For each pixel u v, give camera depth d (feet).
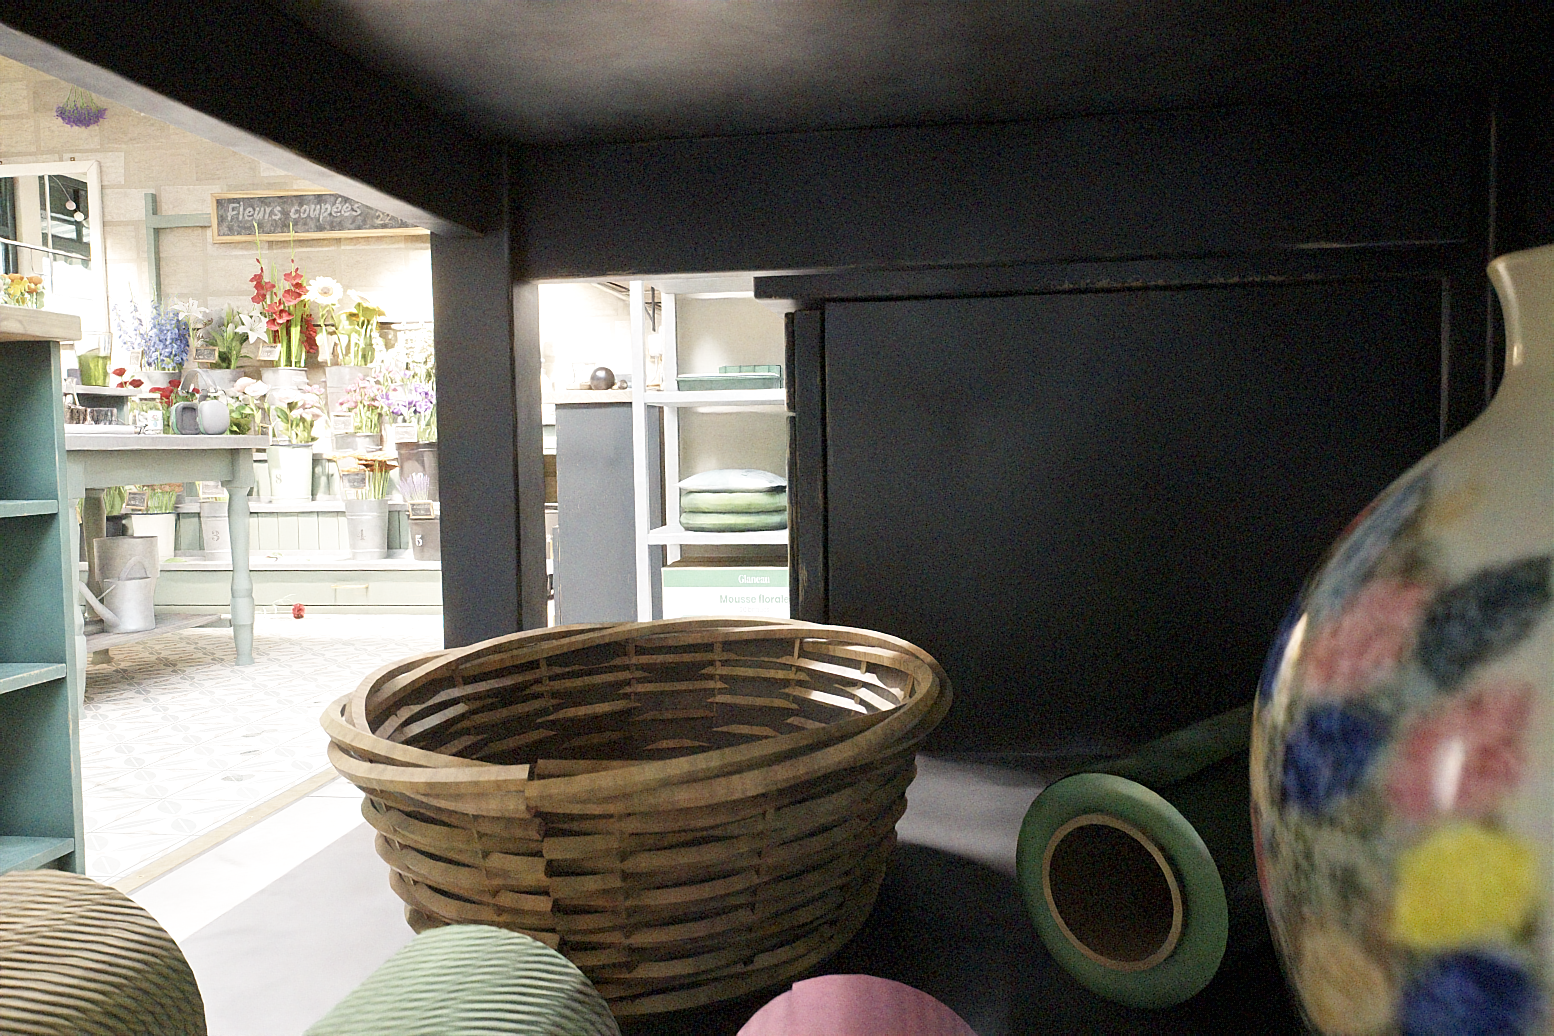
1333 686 0.690
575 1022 0.766
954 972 1.204
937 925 1.320
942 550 2.184
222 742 9.106
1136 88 1.754
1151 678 2.141
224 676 11.784
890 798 1.217
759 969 1.144
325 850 1.606
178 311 19.191
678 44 1.523
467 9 1.391
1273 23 1.490
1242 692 2.119
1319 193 1.842
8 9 0.982
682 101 1.775
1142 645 2.140
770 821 1.073
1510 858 0.594
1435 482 0.711
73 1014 0.751
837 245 1.956
